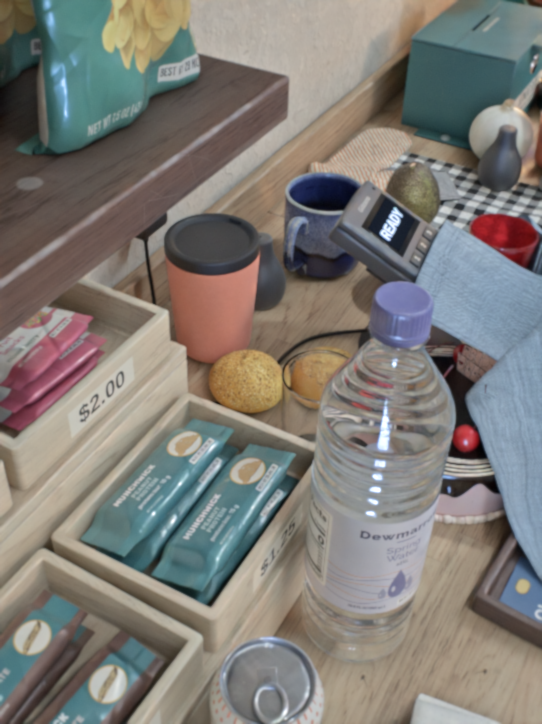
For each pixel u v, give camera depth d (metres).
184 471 0.629
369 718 0.614
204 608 0.550
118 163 0.441
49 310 0.664
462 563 0.716
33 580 0.575
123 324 0.681
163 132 0.468
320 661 0.646
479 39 1.238
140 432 0.668
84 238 0.402
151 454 0.652
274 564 0.620
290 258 0.957
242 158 1.048
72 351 0.632
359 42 1.239
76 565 0.592
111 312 0.680
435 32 1.253
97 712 0.502
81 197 0.415
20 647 0.528
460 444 0.723
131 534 0.595
